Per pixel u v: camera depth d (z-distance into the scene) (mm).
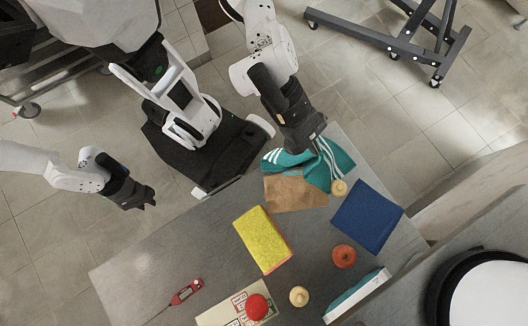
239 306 749
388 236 793
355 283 754
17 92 1608
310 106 587
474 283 328
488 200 964
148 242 789
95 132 1794
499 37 2015
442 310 354
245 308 699
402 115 1852
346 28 1848
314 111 614
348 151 864
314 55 1957
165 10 1409
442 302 360
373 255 788
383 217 809
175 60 919
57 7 462
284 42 493
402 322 367
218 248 787
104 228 1646
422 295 375
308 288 764
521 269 309
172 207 1682
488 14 2064
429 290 373
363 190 828
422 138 1813
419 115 1854
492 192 1013
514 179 997
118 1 535
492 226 399
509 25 2042
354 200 821
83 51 1679
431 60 1801
